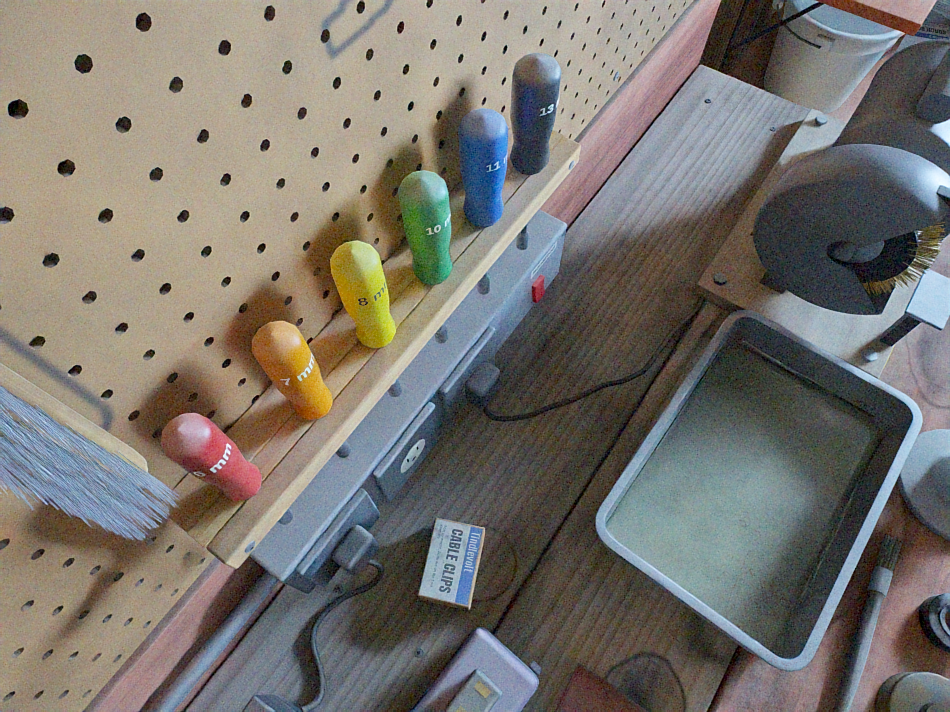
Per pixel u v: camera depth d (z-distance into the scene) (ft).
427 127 1.326
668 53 2.618
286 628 1.990
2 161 0.663
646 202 2.759
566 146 1.629
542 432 2.278
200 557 1.476
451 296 1.425
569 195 2.489
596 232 2.687
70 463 0.683
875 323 2.392
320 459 1.276
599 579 2.046
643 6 2.044
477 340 1.996
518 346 2.440
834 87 4.017
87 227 0.785
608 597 2.021
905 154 1.877
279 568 1.670
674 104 3.031
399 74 1.152
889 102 2.172
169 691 1.655
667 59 2.653
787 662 1.754
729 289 2.469
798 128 2.863
